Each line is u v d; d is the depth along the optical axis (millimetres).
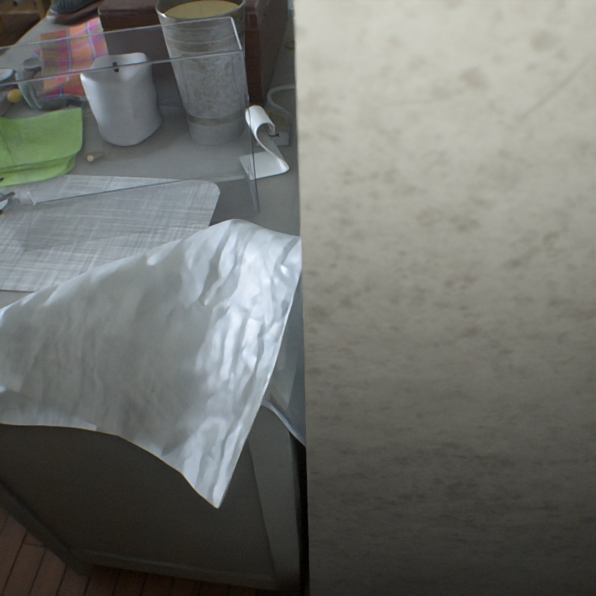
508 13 109
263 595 1039
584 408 207
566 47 112
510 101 122
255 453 547
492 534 311
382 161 139
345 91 126
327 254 164
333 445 251
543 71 116
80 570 1035
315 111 131
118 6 551
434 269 163
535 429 222
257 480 595
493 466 249
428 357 195
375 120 130
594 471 243
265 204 503
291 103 629
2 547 1103
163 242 467
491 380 200
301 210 153
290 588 920
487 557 341
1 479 735
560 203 141
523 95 121
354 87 125
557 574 354
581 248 150
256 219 489
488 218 147
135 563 938
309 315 186
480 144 131
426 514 298
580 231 146
